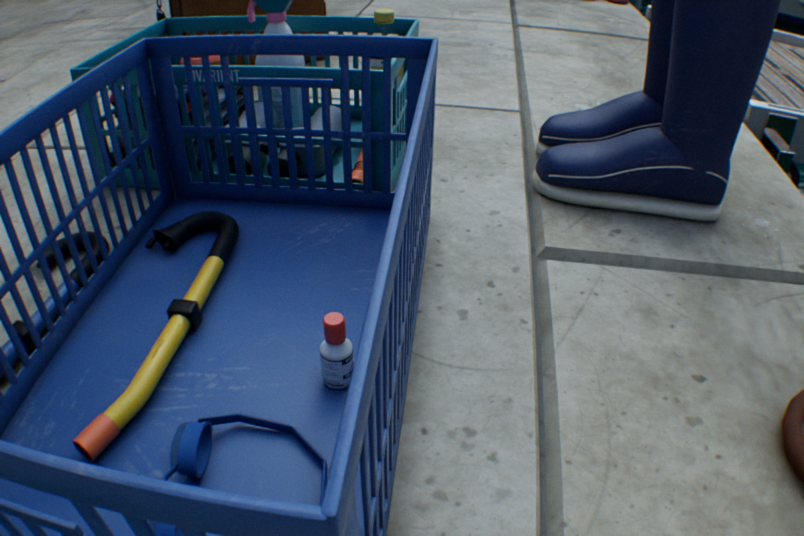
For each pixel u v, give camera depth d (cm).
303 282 67.9
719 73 68.1
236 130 76.4
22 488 43.3
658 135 78.4
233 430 50.4
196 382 54.9
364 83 70.9
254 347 59.1
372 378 26.2
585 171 81.5
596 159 81.5
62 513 41.9
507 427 52.3
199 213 75.6
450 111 113.5
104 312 62.7
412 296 54.2
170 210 80.8
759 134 119.0
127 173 86.5
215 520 19.7
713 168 76.7
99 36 173.0
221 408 52.4
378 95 73.5
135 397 50.0
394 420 44.8
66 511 42.1
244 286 67.1
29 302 65.0
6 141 46.5
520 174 92.3
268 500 19.2
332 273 69.4
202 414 51.7
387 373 34.6
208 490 19.4
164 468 46.7
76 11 215.8
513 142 102.2
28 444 47.2
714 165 76.4
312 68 72.5
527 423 52.6
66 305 64.2
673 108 74.8
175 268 69.7
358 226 77.7
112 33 174.9
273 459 48.1
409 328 53.2
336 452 20.9
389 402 39.1
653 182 79.9
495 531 43.7
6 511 23.8
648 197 83.0
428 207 76.6
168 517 20.2
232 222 74.1
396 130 83.6
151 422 50.6
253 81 72.0
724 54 66.4
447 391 55.8
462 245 75.9
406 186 37.2
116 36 170.9
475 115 112.0
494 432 51.8
